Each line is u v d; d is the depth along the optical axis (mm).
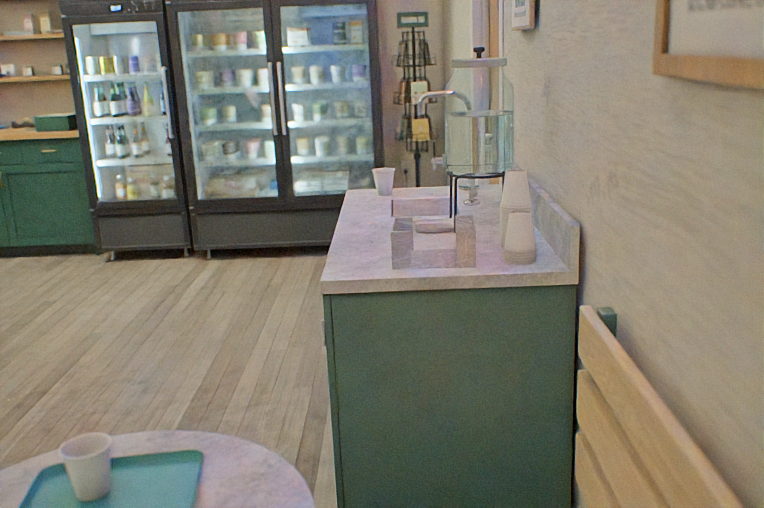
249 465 1228
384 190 2461
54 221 5425
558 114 1812
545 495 1755
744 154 856
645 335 1230
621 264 1347
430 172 5858
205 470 1219
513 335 1649
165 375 3409
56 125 5264
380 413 1701
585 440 1432
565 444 1720
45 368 3543
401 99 5161
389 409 1698
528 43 2170
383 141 5795
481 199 2347
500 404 1693
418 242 1878
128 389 3283
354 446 1723
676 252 1078
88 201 5379
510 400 1691
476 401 1692
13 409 3144
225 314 4159
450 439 1718
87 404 3159
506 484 1748
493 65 1842
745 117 850
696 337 1017
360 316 1639
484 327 1644
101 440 1176
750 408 866
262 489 1160
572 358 1663
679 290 1072
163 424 2960
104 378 3406
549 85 1903
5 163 5308
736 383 900
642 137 1205
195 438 1321
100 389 3295
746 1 810
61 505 1133
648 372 1222
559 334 1648
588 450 1397
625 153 1298
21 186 5358
